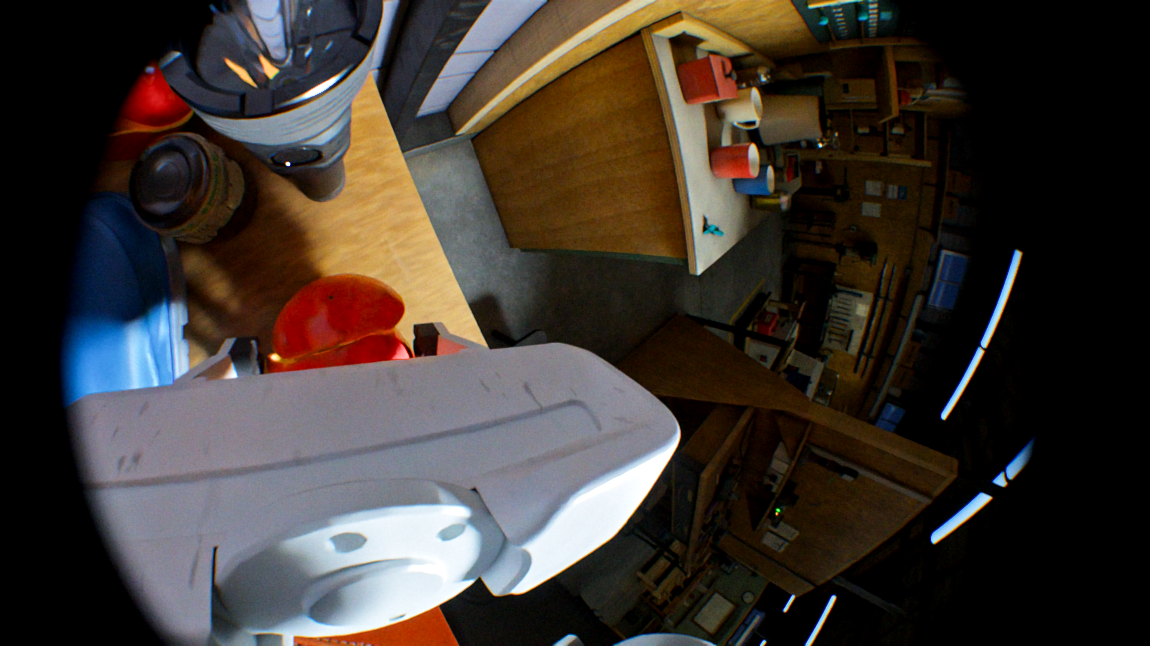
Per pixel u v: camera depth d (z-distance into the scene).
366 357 0.107
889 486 0.834
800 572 1.651
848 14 0.183
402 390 0.078
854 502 1.058
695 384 1.581
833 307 3.925
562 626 0.854
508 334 1.399
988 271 1.519
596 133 0.609
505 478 0.058
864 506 1.004
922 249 2.336
